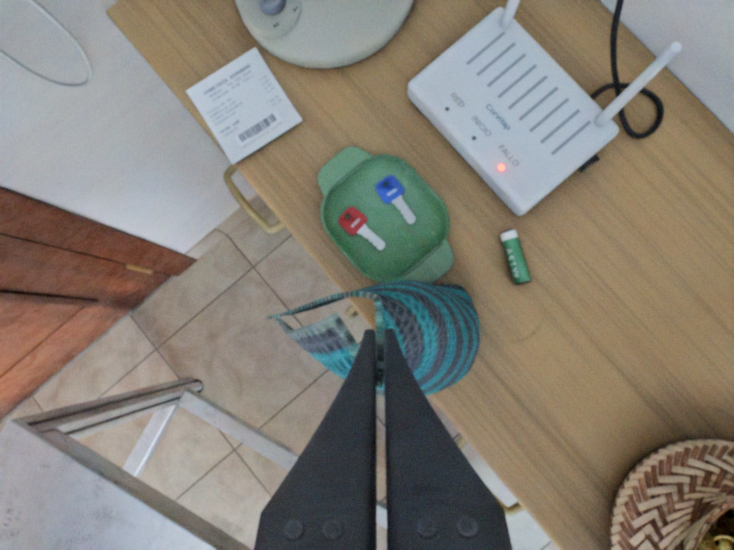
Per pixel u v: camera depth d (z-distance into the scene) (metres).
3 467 0.684
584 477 0.452
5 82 0.566
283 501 0.117
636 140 0.479
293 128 0.499
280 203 0.492
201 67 0.510
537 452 0.457
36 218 0.773
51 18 0.526
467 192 0.483
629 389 0.457
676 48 0.338
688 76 0.476
